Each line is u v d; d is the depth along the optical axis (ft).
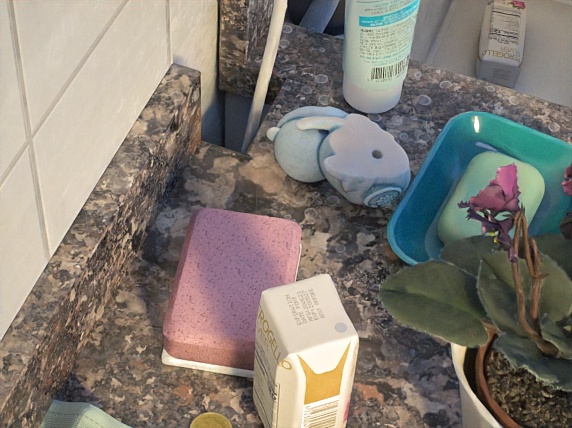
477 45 4.537
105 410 2.189
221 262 2.278
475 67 4.466
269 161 2.564
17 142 1.866
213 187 2.514
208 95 2.793
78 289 2.141
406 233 2.429
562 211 2.486
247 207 2.488
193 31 2.552
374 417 2.211
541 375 1.728
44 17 1.820
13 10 1.715
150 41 2.288
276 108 2.656
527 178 2.458
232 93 2.807
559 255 1.988
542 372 1.740
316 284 1.965
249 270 2.271
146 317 2.315
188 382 2.235
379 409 2.222
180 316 2.201
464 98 2.705
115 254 2.276
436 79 2.735
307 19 2.935
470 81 2.738
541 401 1.941
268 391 2.022
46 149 1.981
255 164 2.557
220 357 2.206
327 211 2.492
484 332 1.895
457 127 2.570
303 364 1.903
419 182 2.462
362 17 2.448
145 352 2.268
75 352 2.223
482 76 4.375
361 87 2.594
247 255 2.291
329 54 2.765
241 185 2.521
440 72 2.750
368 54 2.519
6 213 1.906
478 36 4.567
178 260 2.399
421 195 2.474
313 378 1.932
